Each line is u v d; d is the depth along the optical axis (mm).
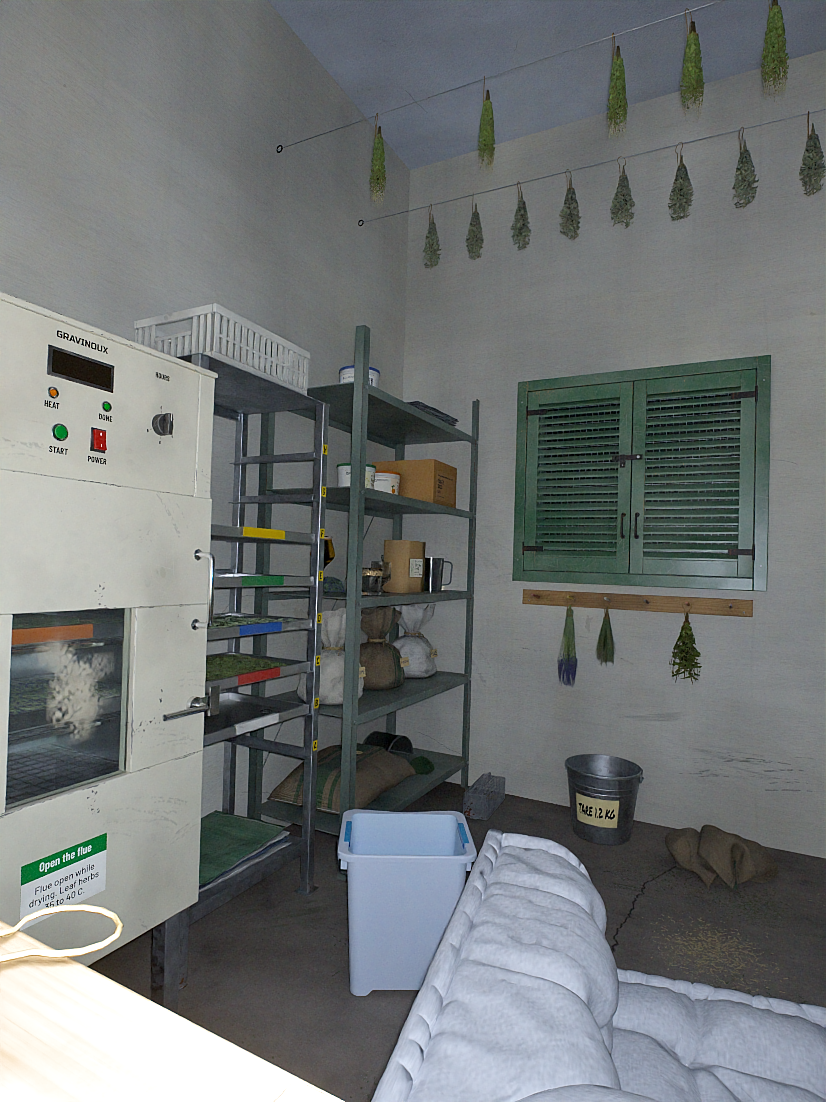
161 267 1824
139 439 1180
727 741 2400
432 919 1457
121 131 1694
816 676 2271
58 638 1107
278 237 2277
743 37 2277
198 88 1928
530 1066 704
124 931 1121
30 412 997
